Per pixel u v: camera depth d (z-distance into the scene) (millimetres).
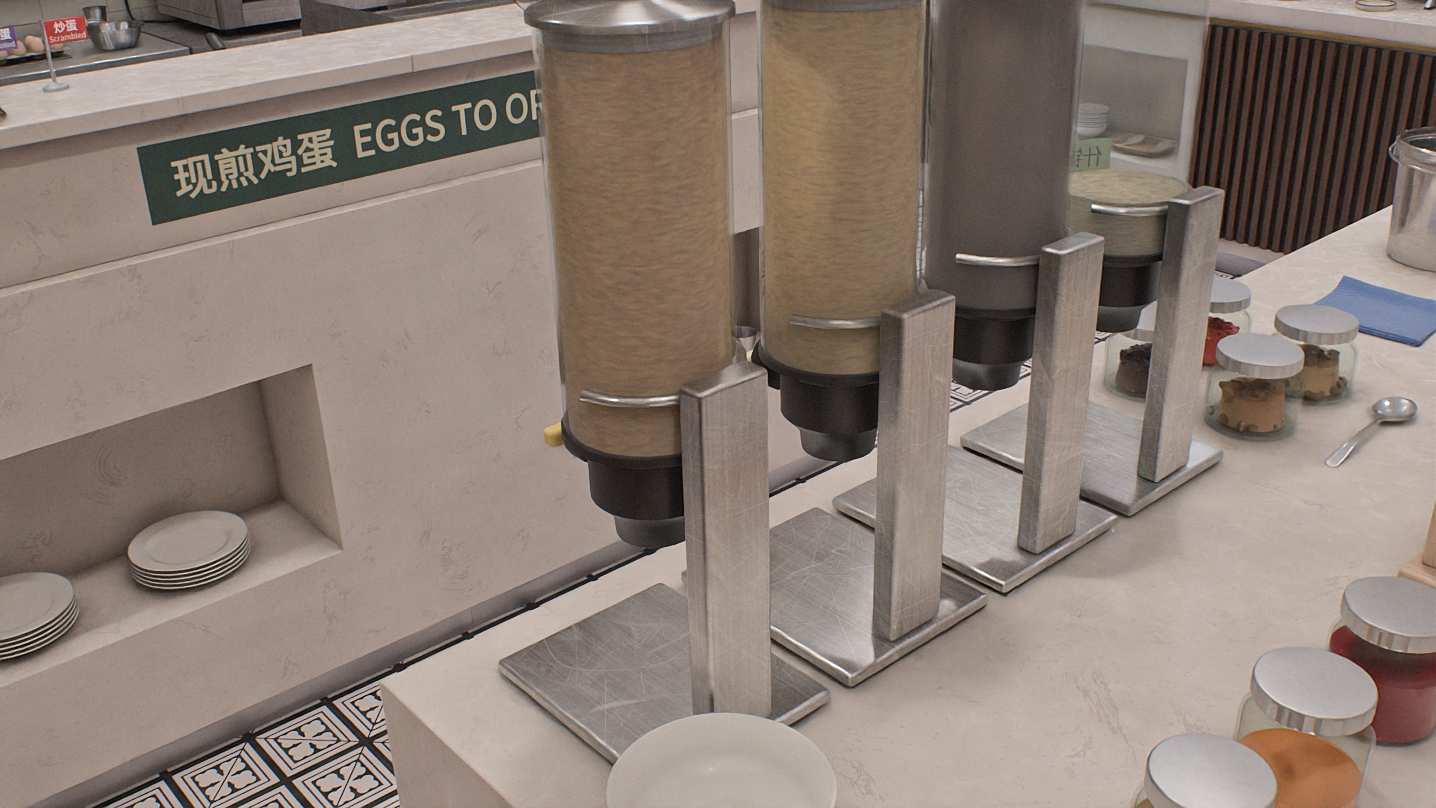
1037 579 1188
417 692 1065
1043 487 1164
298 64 2116
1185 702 1027
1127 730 1000
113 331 1981
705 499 882
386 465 2375
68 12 4095
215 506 2464
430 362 2370
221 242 2051
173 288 2022
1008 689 1049
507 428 2530
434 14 2546
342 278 2206
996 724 1011
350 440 2311
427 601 2529
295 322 2174
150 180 1979
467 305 2385
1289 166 4049
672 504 933
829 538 1230
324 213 2166
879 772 967
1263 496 1308
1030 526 1186
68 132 1853
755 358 1116
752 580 939
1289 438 1416
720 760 939
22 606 2151
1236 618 1125
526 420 2554
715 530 897
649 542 963
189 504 2429
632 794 899
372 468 2358
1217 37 4101
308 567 2332
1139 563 1206
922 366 993
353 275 2218
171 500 2403
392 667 2553
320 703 2458
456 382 2420
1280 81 4006
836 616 1118
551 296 2503
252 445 2477
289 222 2128
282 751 2338
